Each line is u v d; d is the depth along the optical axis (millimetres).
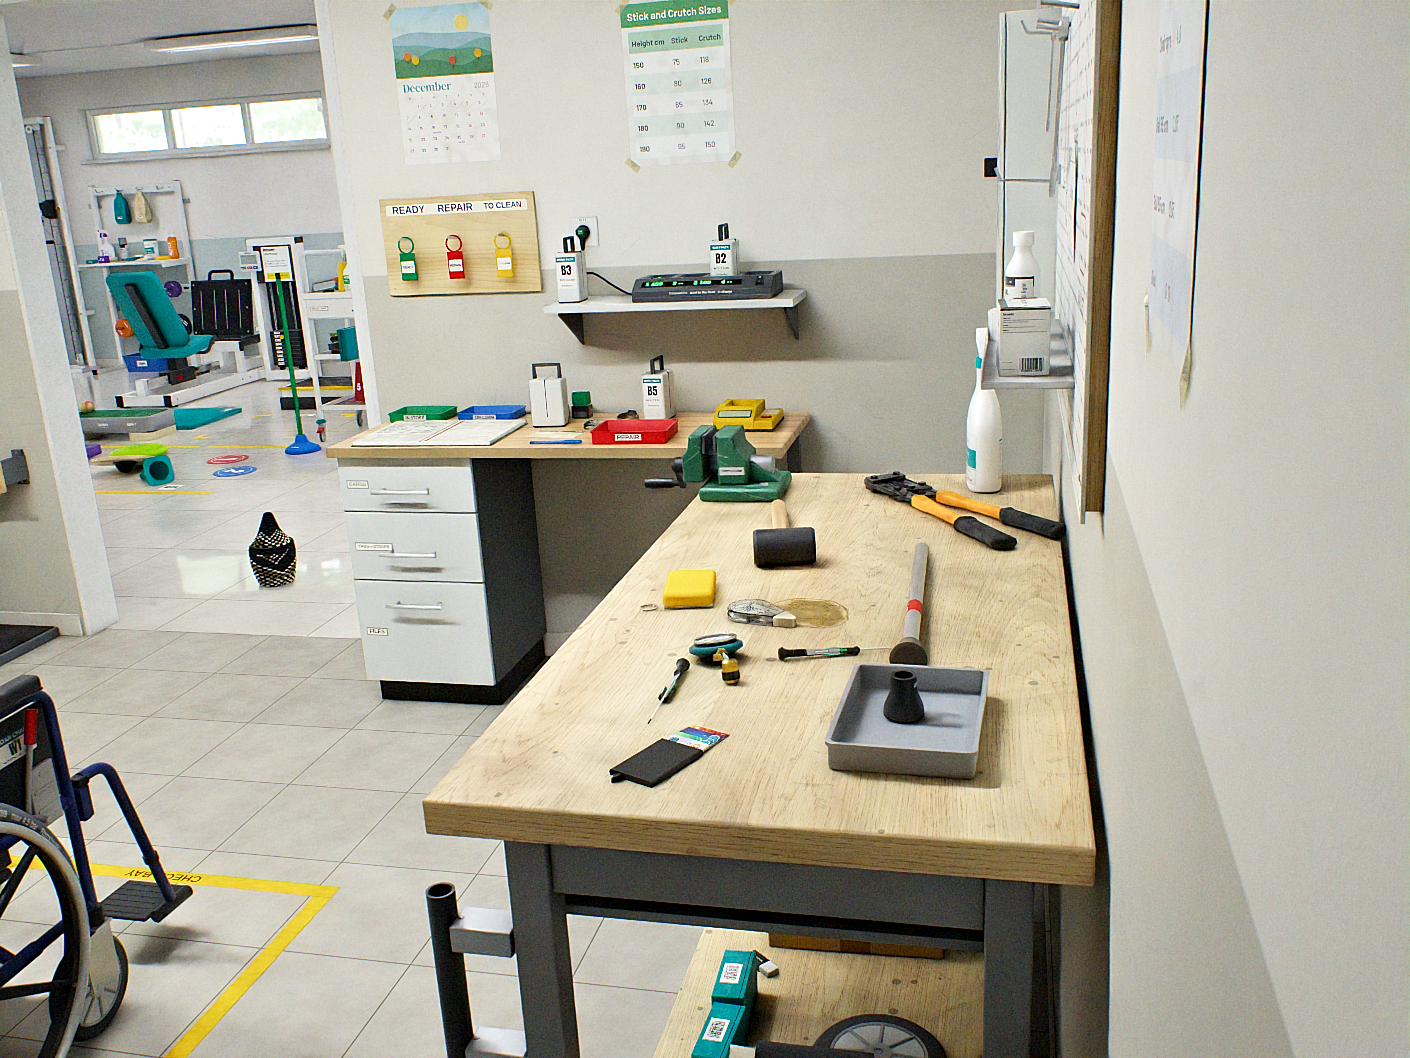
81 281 11128
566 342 3690
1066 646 1490
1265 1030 428
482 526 3463
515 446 3325
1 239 4039
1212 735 550
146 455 6884
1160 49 763
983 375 1399
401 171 3659
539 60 3474
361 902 2685
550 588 3934
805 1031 1842
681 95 3411
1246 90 491
